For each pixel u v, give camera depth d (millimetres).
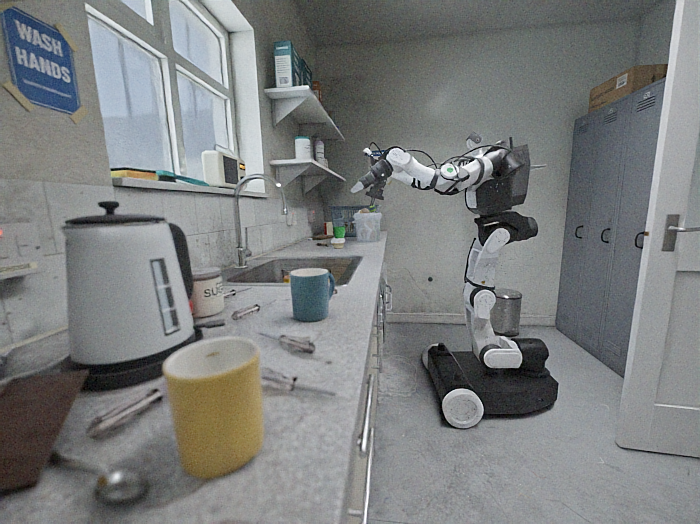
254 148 1562
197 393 238
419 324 2954
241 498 238
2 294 509
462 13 2256
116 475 253
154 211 839
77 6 638
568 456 1368
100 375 383
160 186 839
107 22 867
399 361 2256
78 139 642
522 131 2589
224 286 916
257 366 274
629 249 1896
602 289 2141
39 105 568
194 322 623
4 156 518
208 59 1369
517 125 2586
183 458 255
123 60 932
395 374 2082
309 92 1597
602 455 1367
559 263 2735
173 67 1106
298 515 224
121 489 246
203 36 1332
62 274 603
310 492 242
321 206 2853
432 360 1902
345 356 464
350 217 2909
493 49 2511
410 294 2964
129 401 365
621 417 1394
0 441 277
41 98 571
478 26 2425
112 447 294
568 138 2553
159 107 1078
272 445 292
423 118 2673
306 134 2194
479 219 1636
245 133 1555
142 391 386
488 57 2526
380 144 2757
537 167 2283
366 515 454
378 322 1822
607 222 2090
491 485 1236
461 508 1146
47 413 314
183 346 456
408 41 2582
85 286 382
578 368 2094
